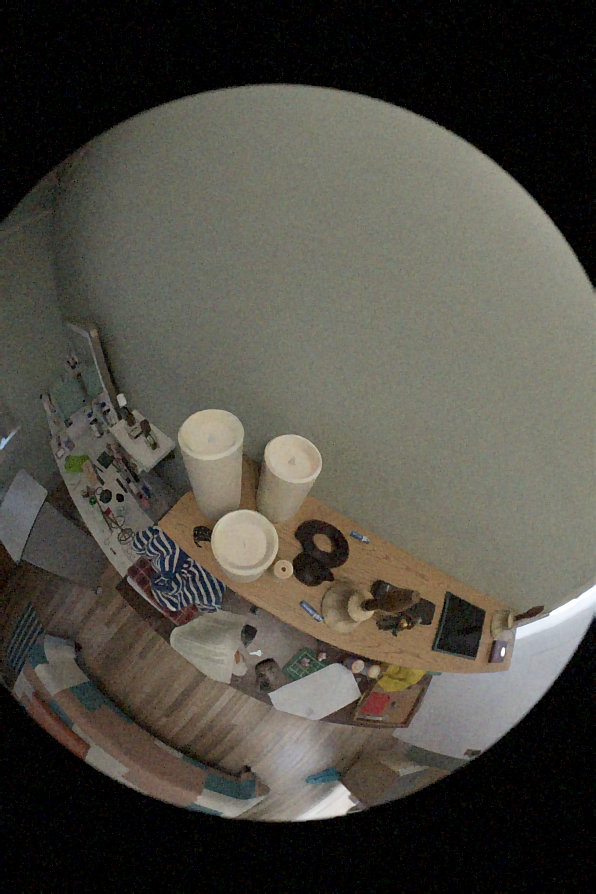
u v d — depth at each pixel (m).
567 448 0.062
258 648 0.484
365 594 0.223
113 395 0.562
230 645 0.447
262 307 0.208
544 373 0.066
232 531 0.230
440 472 0.208
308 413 0.272
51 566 0.536
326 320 0.184
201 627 0.485
